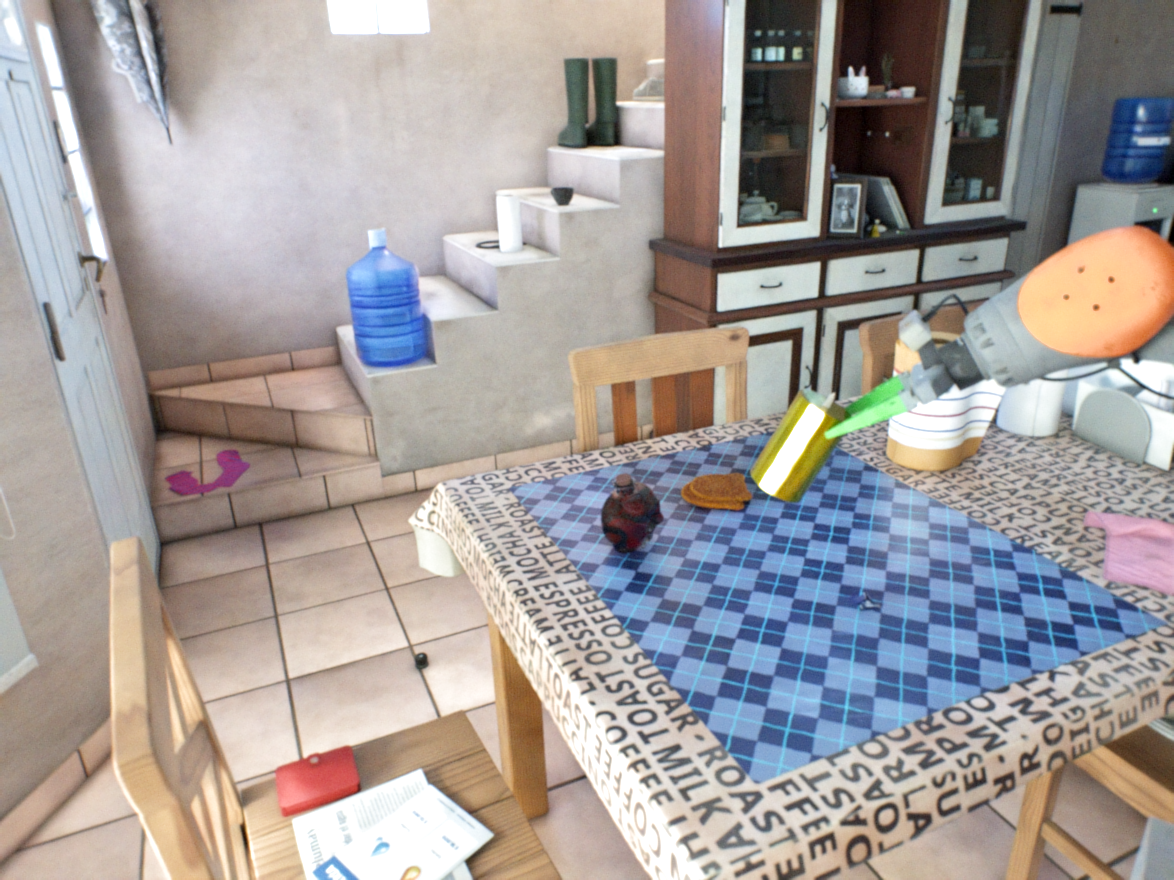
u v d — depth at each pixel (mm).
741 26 2797
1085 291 860
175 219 3369
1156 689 1025
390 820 1258
